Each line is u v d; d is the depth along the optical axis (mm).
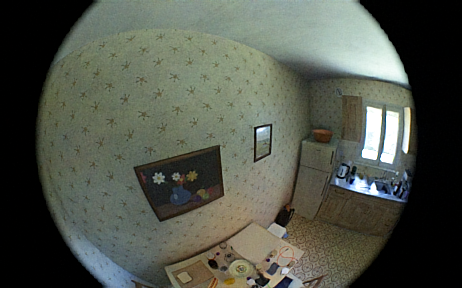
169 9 270
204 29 516
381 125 657
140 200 492
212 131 714
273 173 1227
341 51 483
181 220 655
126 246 386
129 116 432
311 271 537
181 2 246
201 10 336
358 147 1122
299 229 1391
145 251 476
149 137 507
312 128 1867
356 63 521
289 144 1369
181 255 669
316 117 1755
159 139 539
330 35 362
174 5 253
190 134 635
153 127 513
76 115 228
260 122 964
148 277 421
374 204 491
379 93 569
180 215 648
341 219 985
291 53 830
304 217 1573
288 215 1374
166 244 588
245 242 851
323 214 1305
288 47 726
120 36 274
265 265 568
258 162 1024
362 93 886
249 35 614
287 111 1237
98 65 255
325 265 500
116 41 272
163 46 449
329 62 791
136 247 437
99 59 246
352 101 948
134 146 465
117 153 411
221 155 777
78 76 179
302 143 1530
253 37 639
